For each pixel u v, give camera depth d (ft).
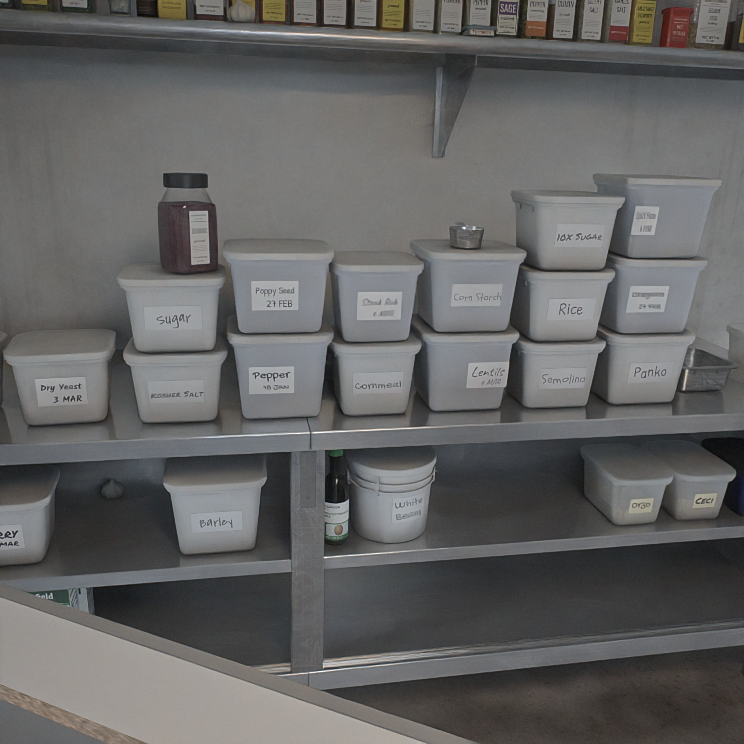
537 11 5.289
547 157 6.384
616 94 6.332
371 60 5.794
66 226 5.840
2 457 4.244
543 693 5.961
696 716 5.765
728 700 5.943
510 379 5.245
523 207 4.859
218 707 1.997
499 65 5.983
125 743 1.908
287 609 5.849
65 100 5.578
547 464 6.501
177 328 4.392
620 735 5.556
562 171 6.445
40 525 4.697
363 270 4.447
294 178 6.050
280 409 4.697
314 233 6.211
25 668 2.121
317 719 1.966
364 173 6.141
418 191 6.267
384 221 6.289
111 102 5.639
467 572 6.428
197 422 4.640
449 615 5.834
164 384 4.478
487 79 6.099
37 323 6.017
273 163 5.986
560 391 5.009
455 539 5.221
